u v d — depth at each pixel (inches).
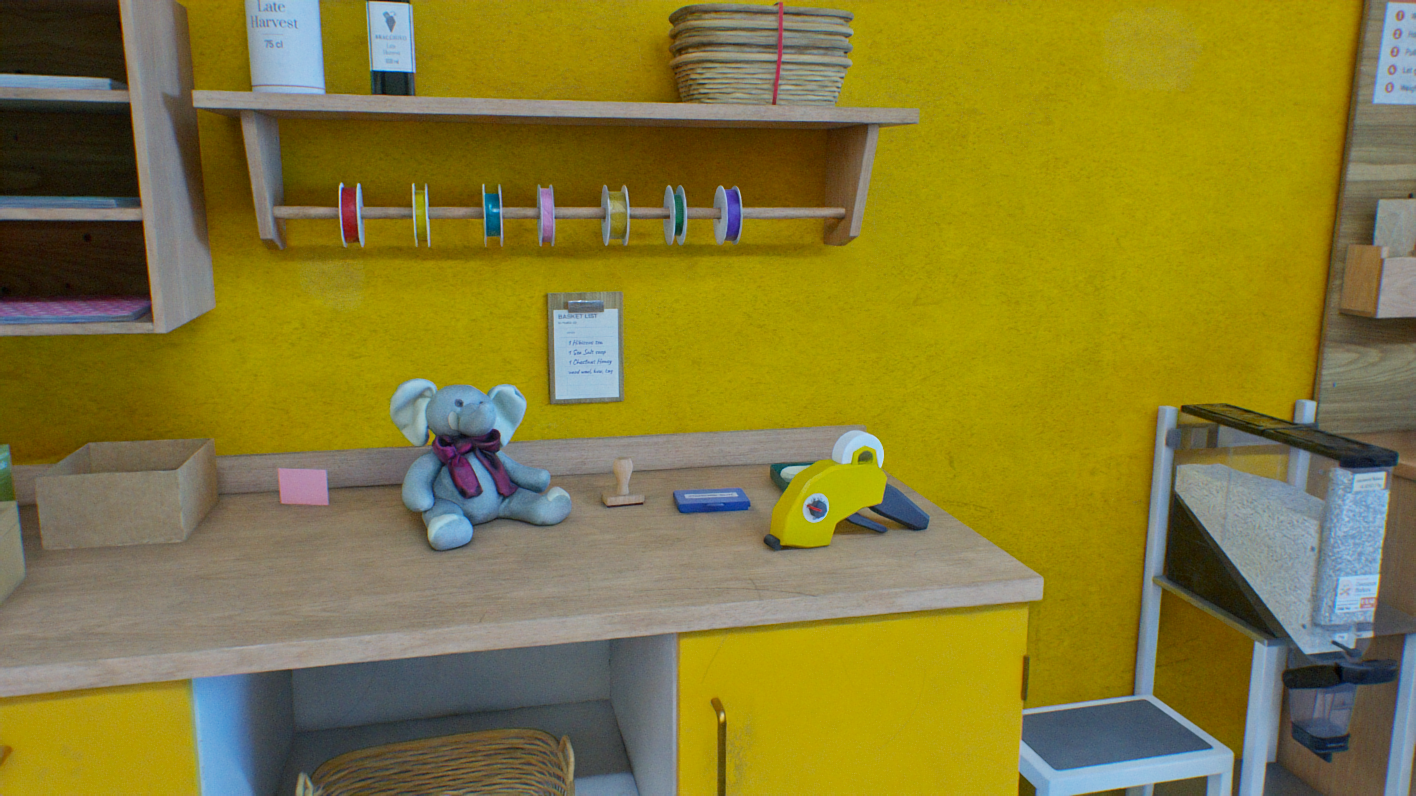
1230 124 77.85
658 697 55.18
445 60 64.98
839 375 74.76
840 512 57.10
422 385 60.09
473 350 68.70
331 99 55.94
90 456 62.76
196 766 46.21
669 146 69.02
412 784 61.67
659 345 71.41
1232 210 79.26
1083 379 79.21
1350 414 83.84
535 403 70.27
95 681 43.78
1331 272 81.32
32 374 63.24
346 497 65.75
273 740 62.87
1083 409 79.70
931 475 77.91
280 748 65.02
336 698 70.44
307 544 57.28
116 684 44.00
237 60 62.46
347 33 63.49
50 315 52.74
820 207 68.14
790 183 71.30
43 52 59.91
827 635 51.69
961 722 54.38
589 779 64.76
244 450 66.72
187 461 58.67
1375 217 80.85
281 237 62.96
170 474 56.78
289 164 64.14
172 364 64.83
